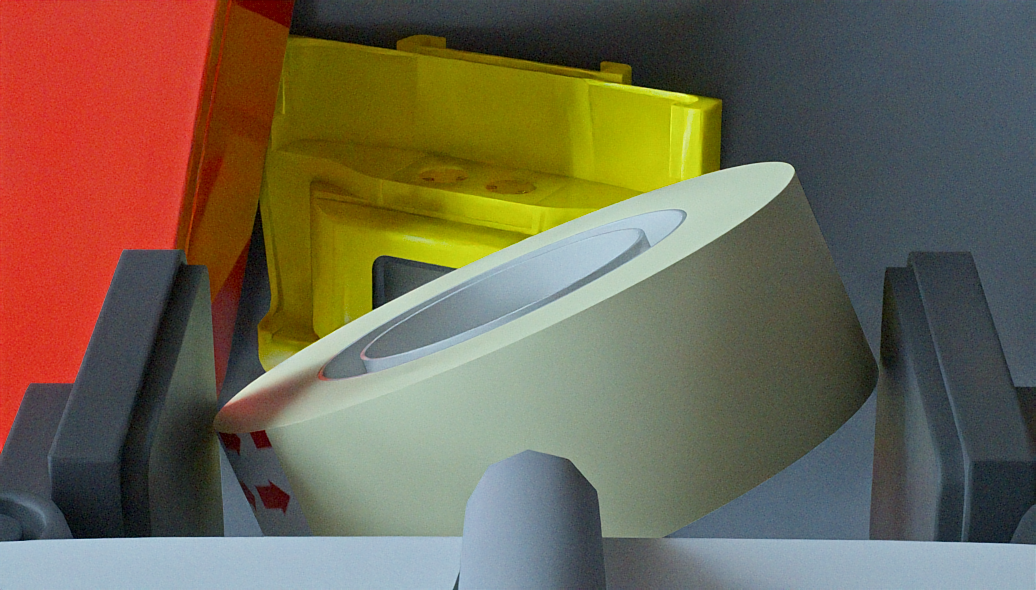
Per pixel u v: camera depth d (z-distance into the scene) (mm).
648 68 440
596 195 421
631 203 253
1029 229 443
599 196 420
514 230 419
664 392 210
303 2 443
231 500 477
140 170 406
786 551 161
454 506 210
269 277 448
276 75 430
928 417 205
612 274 218
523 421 208
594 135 425
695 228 222
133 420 205
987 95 436
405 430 210
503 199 419
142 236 410
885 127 440
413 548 162
